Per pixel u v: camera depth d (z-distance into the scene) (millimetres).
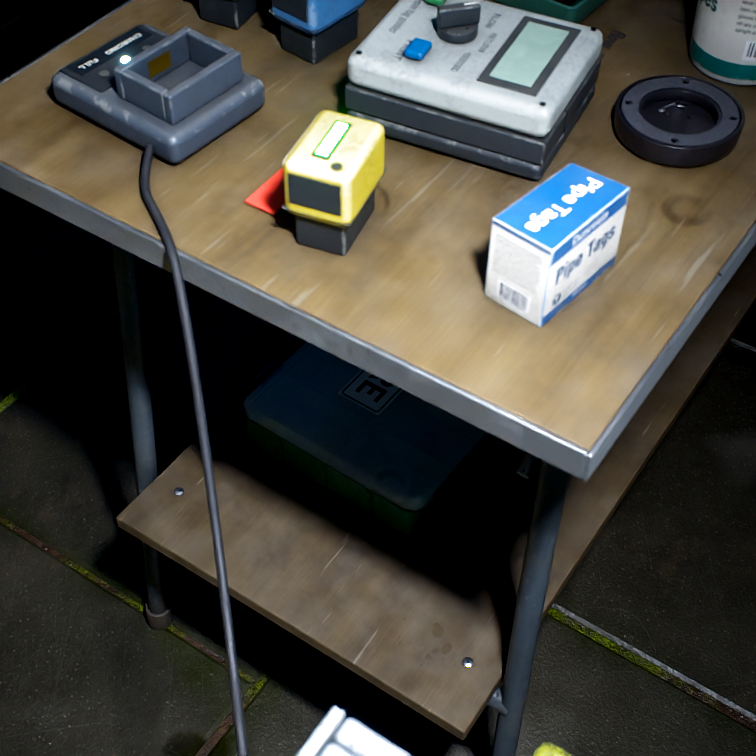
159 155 945
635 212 917
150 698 1515
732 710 1519
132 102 950
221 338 1945
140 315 1206
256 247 885
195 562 1294
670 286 861
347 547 1309
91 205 916
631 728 1496
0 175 956
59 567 1645
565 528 1329
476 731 1490
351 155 834
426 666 1212
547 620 1596
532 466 1005
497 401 785
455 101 917
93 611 1599
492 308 844
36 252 2080
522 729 1492
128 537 1679
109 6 2622
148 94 930
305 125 989
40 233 2114
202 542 1311
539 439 773
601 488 1367
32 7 2612
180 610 1600
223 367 1901
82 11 2606
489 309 843
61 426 1815
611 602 1616
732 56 1011
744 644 1577
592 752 1474
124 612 1598
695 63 1045
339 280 862
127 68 942
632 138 952
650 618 1600
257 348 1930
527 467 1003
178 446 1790
